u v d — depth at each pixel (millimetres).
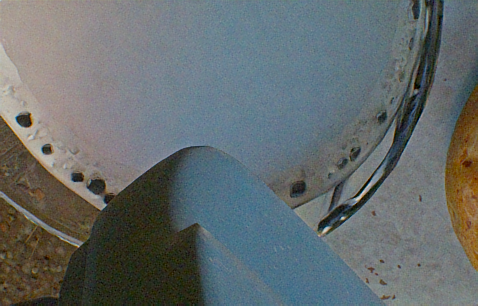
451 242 310
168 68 172
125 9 171
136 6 170
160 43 171
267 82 169
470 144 270
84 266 73
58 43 176
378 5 159
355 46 162
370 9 159
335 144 168
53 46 177
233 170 81
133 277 65
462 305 318
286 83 168
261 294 66
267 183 174
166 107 175
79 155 181
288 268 78
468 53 287
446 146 299
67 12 174
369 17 160
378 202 312
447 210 307
